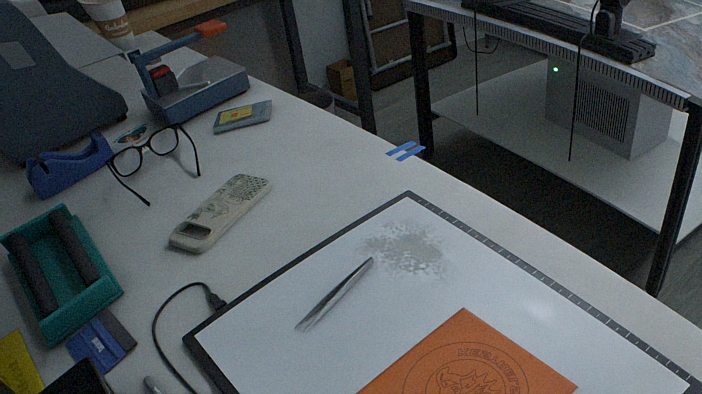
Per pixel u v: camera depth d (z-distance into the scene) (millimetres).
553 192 2155
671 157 1930
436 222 680
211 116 898
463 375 551
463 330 582
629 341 577
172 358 580
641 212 1735
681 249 1979
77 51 878
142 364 576
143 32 1314
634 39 1325
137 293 641
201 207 715
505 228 688
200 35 846
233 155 809
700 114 1258
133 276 659
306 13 2226
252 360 565
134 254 684
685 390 543
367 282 624
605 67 1325
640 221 1715
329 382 549
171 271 660
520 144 1952
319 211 714
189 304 626
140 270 665
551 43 1389
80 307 593
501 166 2256
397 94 2654
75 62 847
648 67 1305
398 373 553
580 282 636
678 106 1252
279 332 585
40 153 775
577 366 558
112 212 746
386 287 619
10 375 568
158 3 1374
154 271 662
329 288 620
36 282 604
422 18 1763
